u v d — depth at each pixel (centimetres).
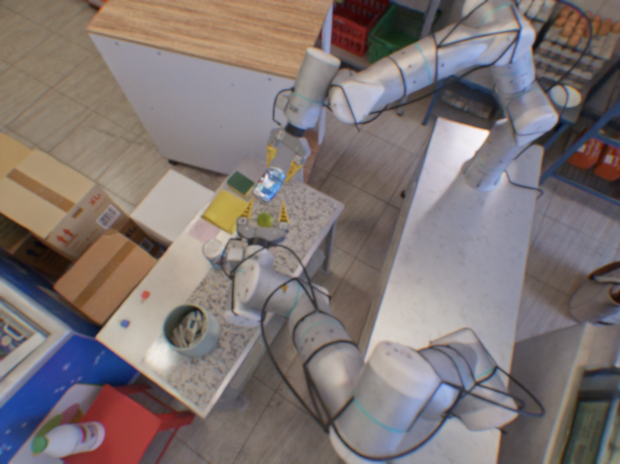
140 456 139.0
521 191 151.0
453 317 130.7
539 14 182.1
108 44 157.1
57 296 168.4
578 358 123.5
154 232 173.7
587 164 205.5
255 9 157.1
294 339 79.7
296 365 188.8
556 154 238.9
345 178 233.8
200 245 136.4
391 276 137.1
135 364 119.8
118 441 140.9
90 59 279.4
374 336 128.4
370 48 229.9
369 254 212.8
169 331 114.4
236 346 121.3
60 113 258.4
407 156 240.1
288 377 186.5
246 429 177.4
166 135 207.9
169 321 112.8
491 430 116.3
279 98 108.0
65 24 295.5
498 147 131.2
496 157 135.0
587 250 212.1
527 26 85.3
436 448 114.5
